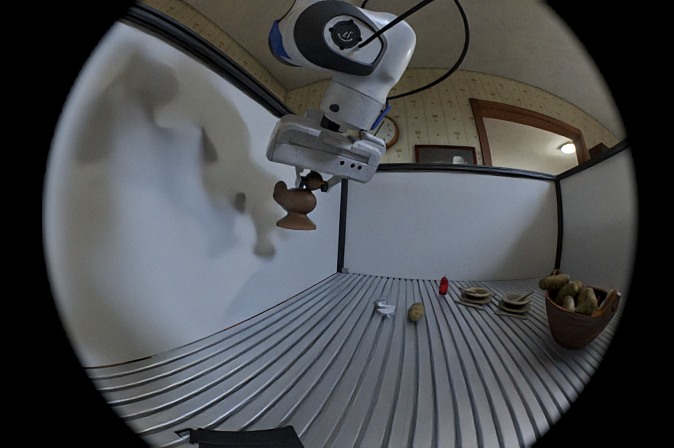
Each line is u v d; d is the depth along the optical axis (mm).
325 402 170
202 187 281
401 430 104
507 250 677
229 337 291
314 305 544
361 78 180
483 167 732
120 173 122
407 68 1042
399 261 890
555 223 541
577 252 342
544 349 130
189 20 320
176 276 224
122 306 108
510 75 692
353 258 979
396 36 139
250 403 136
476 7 294
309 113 294
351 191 1010
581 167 286
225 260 337
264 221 458
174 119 197
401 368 252
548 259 548
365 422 133
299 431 106
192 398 98
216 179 311
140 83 104
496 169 705
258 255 436
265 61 1009
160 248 199
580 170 301
